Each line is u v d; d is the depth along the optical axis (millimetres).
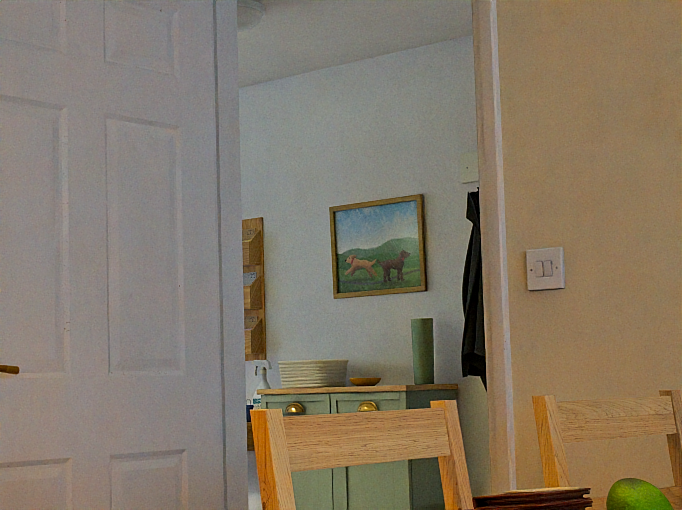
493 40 2948
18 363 2983
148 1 3370
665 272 2673
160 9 3406
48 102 3102
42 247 3058
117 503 3168
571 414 2198
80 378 3108
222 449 3494
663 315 2671
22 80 3050
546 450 2144
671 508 1568
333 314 6026
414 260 5737
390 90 5880
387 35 5588
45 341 3043
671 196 2673
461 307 5580
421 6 5173
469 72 5614
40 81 3089
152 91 3356
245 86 6452
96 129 3206
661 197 2687
